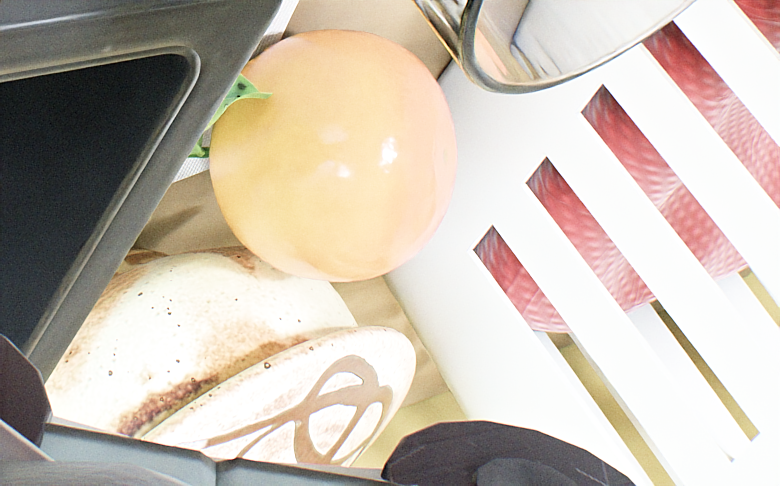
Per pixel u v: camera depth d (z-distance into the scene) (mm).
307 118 599
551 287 701
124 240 423
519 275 764
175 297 622
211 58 388
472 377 730
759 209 637
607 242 765
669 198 825
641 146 732
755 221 638
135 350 611
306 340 628
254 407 602
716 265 871
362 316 884
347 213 597
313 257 609
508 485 99
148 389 607
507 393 717
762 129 889
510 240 714
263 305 628
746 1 697
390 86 605
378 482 96
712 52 649
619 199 678
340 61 608
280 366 603
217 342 614
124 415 606
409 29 698
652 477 1078
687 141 657
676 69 715
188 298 622
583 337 691
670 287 664
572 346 1133
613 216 680
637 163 737
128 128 403
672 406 664
